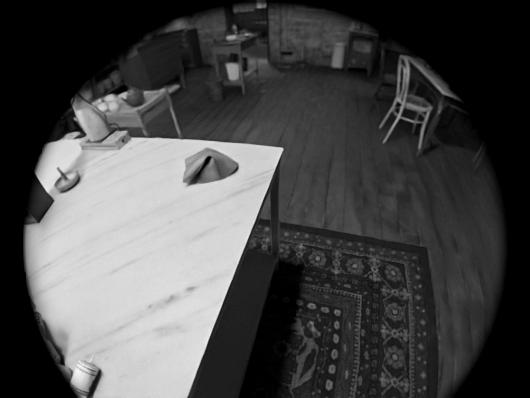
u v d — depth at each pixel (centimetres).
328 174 197.8
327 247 149.7
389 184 187.2
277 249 116.9
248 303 106.4
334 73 389.8
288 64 437.0
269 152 69.9
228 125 264.4
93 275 45.5
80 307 41.0
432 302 122.4
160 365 34.6
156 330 38.2
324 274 137.6
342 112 276.6
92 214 57.4
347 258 143.8
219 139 244.3
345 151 219.5
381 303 124.7
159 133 265.1
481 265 135.0
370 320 119.3
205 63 480.3
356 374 103.6
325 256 145.4
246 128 256.9
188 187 61.4
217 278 44.0
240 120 271.1
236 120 271.7
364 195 179.8
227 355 92.7
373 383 100.3
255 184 60.8
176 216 54.8
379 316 120.2
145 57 264.2
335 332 116.7
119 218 55.6
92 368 31.5
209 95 312.5
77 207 59.7
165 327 38.5
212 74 415.7
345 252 146.6
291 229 160.5
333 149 222.2
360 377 102.6
